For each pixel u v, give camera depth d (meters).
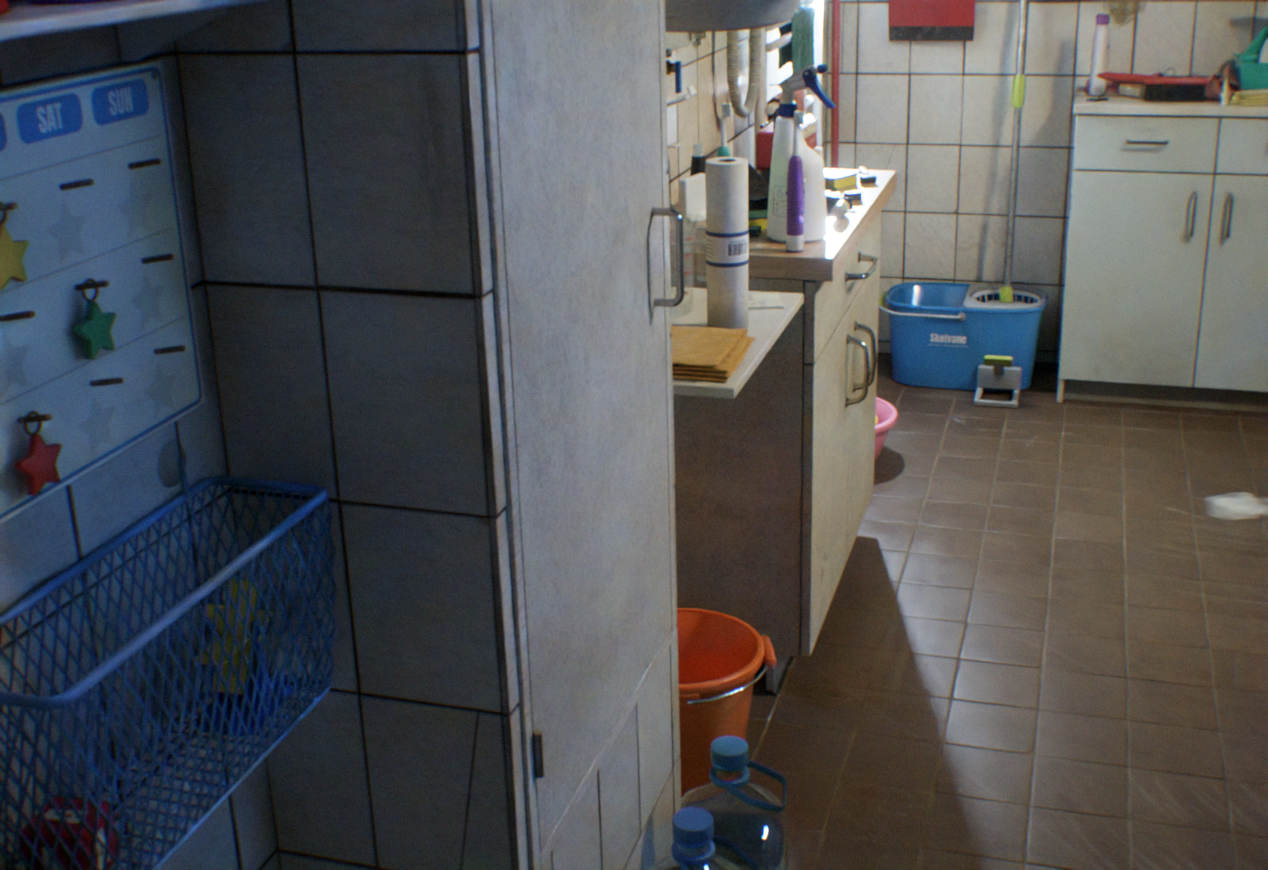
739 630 2.487
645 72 1.675
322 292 1.323
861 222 2.705
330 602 1.357
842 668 2.805
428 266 1.283
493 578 1.370
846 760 2.512
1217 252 3.917
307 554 1.422
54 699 0.992
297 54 1.254
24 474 1.123
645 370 1.762
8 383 1.099
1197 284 3.959
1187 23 4.101
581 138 1.481
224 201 1.322
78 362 1.176
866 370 2.838
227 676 1.198
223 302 1.358
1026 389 4.306
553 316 1.439
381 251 1.292
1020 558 3.236
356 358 1.335
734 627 2.496
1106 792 2.396
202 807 1.185
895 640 2.903
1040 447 3.864
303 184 1.293
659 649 1.922
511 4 1.279
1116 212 3.960
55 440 1.155
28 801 1.170
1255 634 2.879
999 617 2.980
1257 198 3.844
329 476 1.385
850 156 4.498
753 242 2.551
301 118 1.274
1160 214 3.929
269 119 1.282
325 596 1.432
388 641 1.428
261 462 1.403
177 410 1.313
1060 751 2.515
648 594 1.847
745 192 2.138
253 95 1.280
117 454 1.233
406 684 1.439
